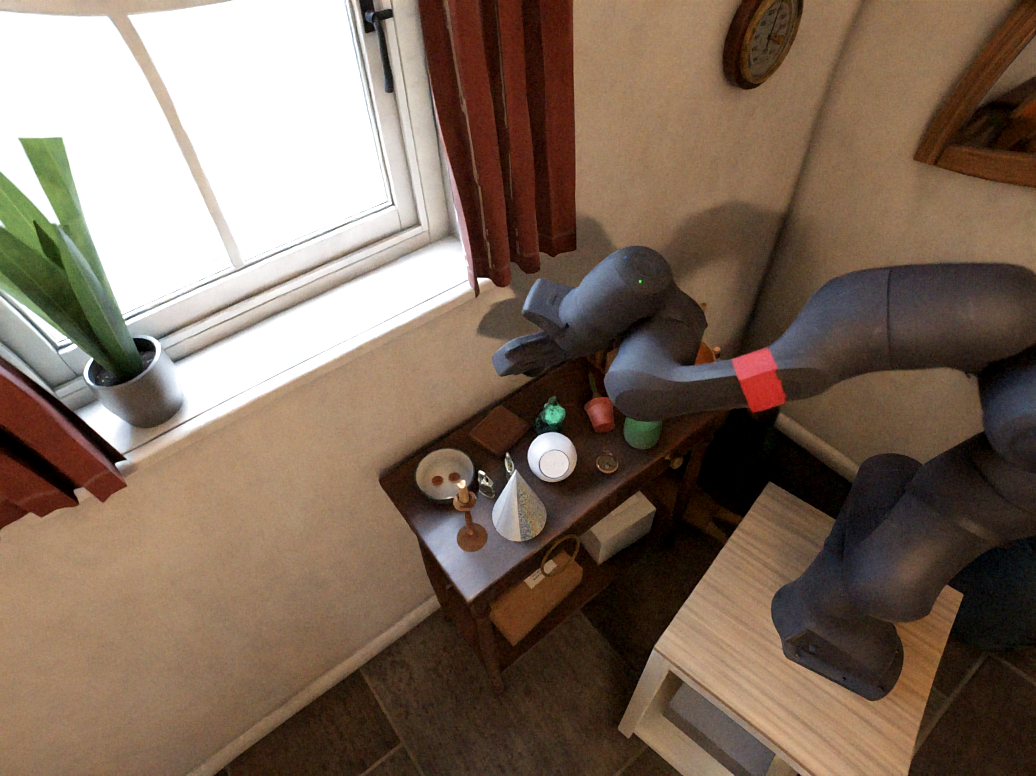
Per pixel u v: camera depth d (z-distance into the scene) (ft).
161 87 2.473
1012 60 4.020
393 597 5.349
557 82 2.747
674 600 5.923
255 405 2.984
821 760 2.995
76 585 3.037
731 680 3.270
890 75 4.495
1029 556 4.638
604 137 3.564
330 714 5.352
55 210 2.134
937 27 4.216
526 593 5.185
